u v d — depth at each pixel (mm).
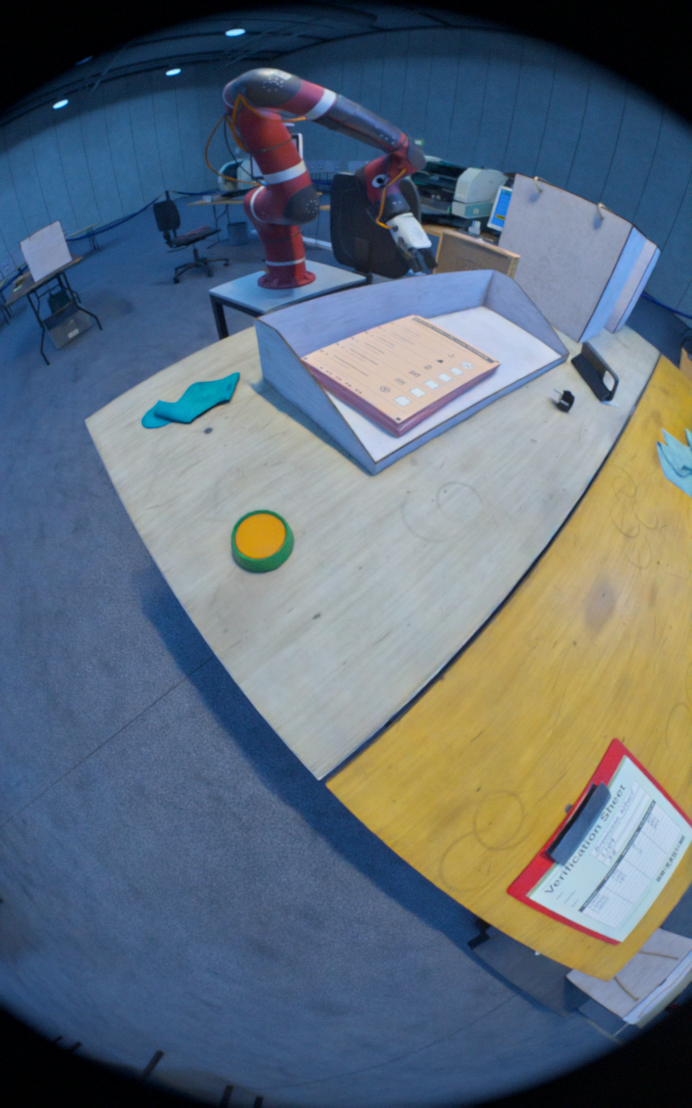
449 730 313
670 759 275
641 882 192
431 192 1257
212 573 375
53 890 574
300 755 300
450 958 595
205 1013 385
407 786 289
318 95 189
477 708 322
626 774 273
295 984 540
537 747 302
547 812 268
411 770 296
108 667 1020
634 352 744
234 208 4727
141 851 753
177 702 993
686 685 318
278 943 638
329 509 414
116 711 959
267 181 469
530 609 368
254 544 372
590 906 194
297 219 596
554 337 604
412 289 529
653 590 382
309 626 355
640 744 291
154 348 1823
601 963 128
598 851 232
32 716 901
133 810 818
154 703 987
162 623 1100
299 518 407
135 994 364
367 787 289
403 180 619
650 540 419
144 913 629
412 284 517
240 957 590
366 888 756
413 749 305
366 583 376
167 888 700
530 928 197
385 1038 350
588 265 486
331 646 347
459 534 406
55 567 1165
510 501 430
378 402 450
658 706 310
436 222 1408
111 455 449
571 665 340
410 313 585
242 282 941
